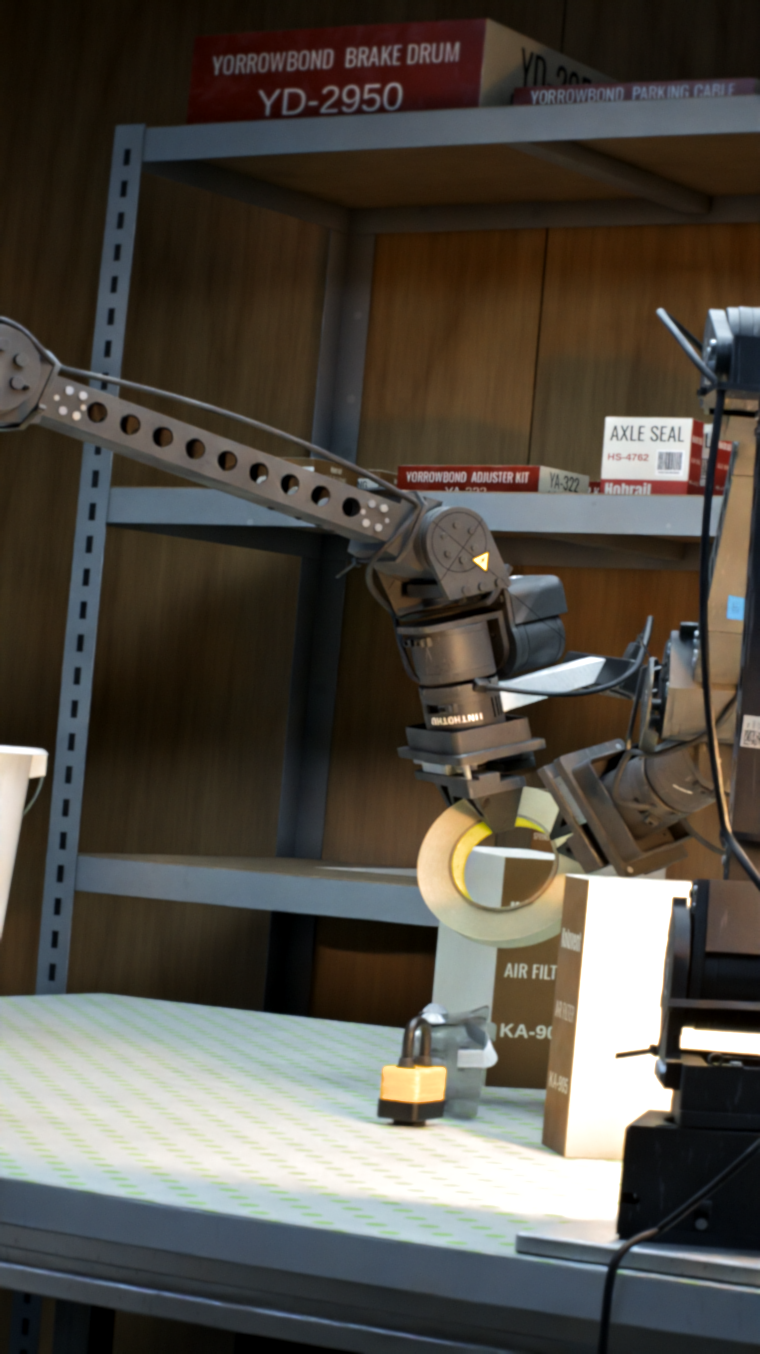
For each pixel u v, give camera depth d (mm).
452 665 2354
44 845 3949
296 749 3741
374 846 3700
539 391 3627
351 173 3532
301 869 3366
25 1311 3350
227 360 3855
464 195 3624
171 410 3893
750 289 3496
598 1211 1824
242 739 3806
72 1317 3137
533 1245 1637
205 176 3525
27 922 3956
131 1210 1751
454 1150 2078
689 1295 1578
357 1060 2667
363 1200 1808
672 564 3515
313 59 3310
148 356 3917
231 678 3820
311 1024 3000
